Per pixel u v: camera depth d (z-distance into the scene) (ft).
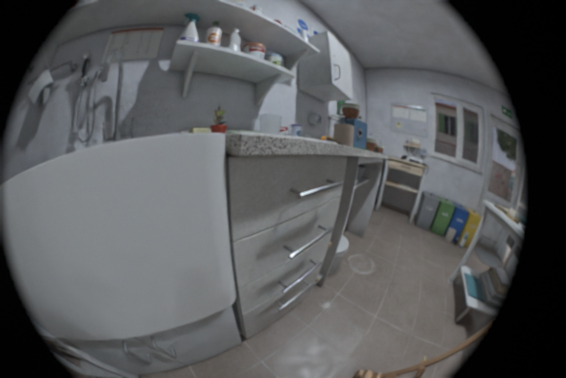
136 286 0.426
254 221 0.915
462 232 2.402
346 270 3.164
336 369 0.972
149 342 0.555
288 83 3.007
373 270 2.973
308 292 2.232
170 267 0.525
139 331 0.431
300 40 1.960
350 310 2.059
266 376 1.030
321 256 1.917
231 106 2.424
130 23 0.641
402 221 5.251
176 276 0.552
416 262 2.729
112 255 0.349
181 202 0.502
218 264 0.689
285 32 1.753
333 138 1.623
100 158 0.277
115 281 0.356
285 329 1.885
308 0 2.007
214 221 0.616
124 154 0.332
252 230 0.926
